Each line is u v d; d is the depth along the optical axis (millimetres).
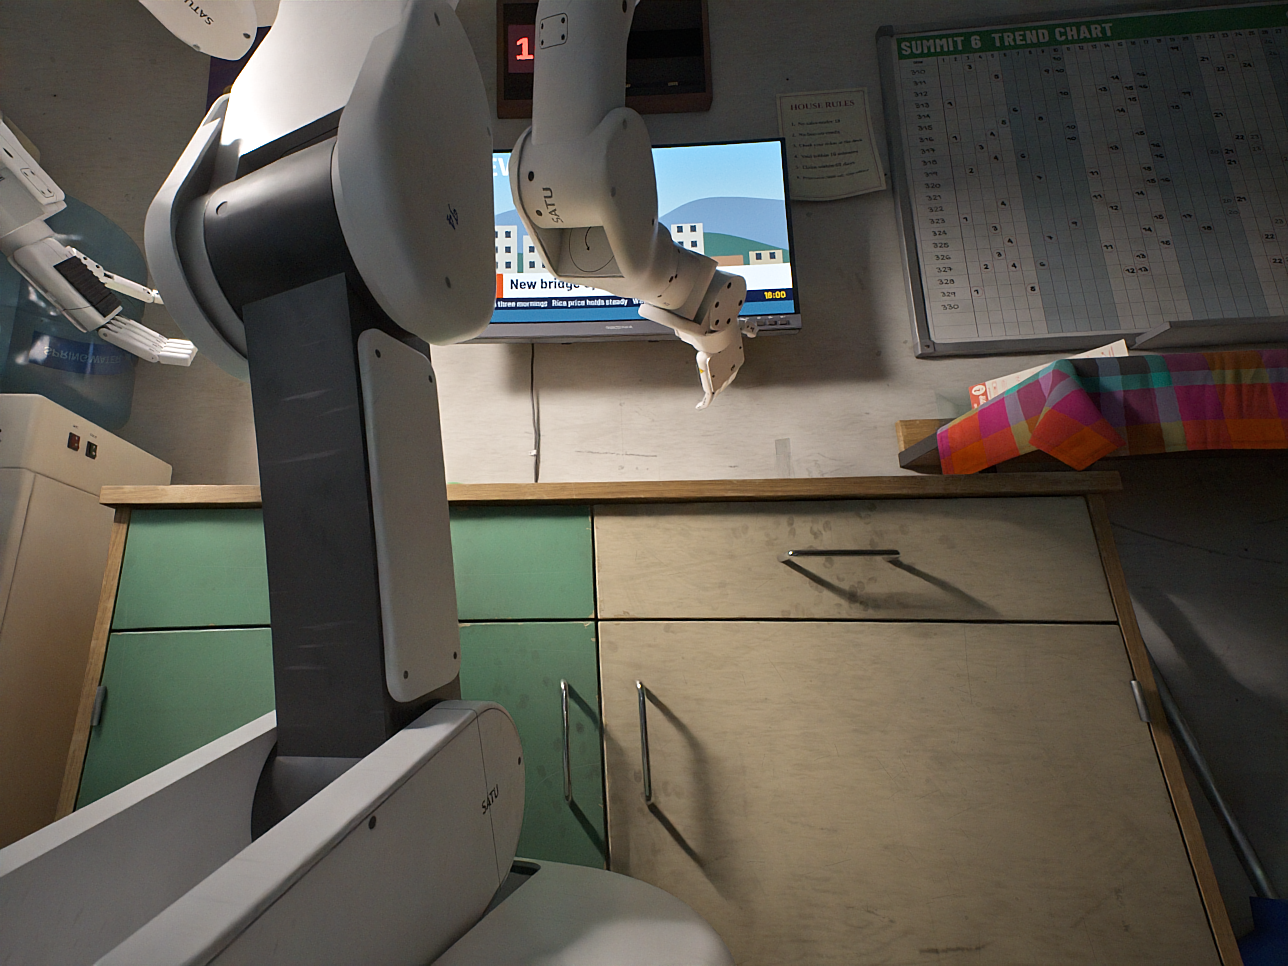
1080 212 1343
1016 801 690
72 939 316
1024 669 722
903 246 1335
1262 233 1323
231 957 224
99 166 1416
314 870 261
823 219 1372
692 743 704
